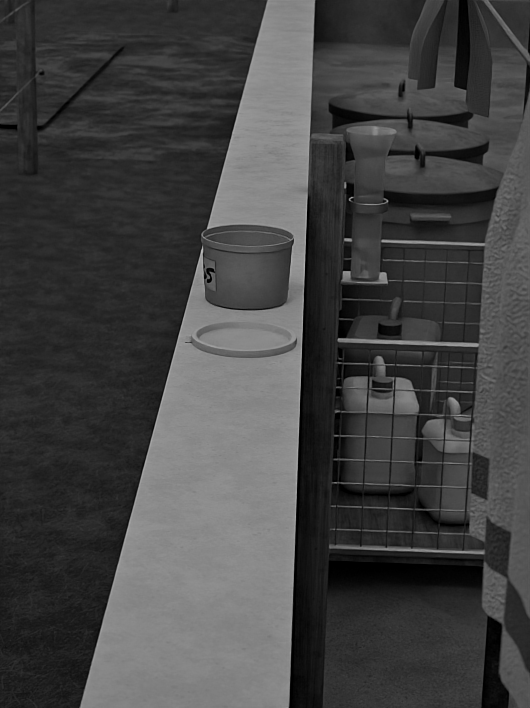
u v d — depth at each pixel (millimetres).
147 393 5532
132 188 8360
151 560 1538
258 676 1342
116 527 4523
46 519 4559
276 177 3083
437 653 3907
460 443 4269
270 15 5320
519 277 1004
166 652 1375
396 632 4000
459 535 4281
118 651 1374
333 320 3024
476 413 1198
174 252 7226
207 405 1929
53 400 5444
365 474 4487
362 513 4125
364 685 3757
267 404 1938
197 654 1373
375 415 4437
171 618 1431
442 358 5311
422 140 5779
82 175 8608
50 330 6143
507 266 1022
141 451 5046
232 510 1650
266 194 2950
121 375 5694
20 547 4387
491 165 9126
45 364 5780
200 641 1394
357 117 6383
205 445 1811
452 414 4341
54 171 8679
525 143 1113
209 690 1318
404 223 5149
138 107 10488
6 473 4856
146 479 1718
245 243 2371
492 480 1063
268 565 1535
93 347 5970
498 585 1068
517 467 1035
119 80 11436
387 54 12936
